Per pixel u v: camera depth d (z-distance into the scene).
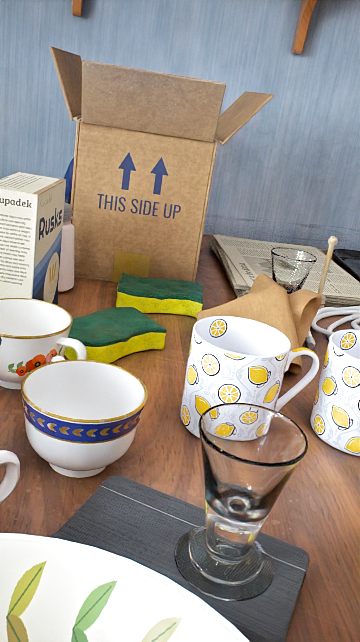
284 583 0.337
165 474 0.436
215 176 1.171
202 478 0.438
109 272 0.814
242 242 1.067
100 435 0.385
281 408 0.556
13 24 1.050
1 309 0.545
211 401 0.467
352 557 0.384
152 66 1.089
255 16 1.068
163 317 0.727
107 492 0.388
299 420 0.540
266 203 1.198
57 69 0.719
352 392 0.479
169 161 0.761
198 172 0.767
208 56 1.089
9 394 0.507
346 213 1.216
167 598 0.233
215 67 1.096
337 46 1.096
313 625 0.329
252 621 0.310
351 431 0.489
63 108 1.107
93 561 0.244
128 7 1.051
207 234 1.177
